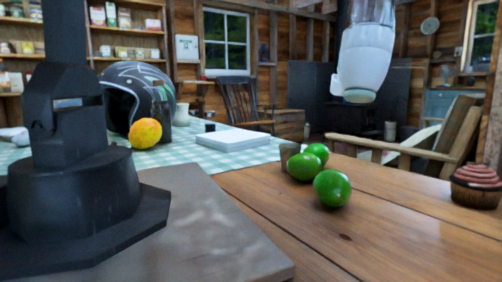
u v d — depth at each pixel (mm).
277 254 260
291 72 4385
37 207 260
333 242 306
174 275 233
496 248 291
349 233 324
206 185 440
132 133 712
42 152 271
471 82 3282
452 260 273
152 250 268
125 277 231
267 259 253
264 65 4153
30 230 263
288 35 4464
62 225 268
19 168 274
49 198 261
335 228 336
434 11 3731
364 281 246
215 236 292
